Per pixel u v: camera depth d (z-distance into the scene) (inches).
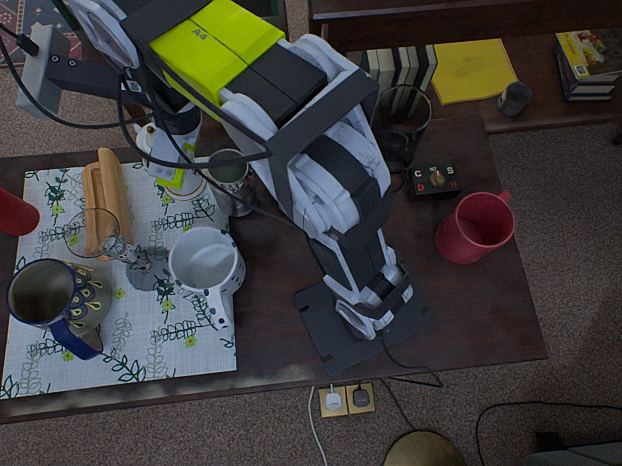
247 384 22.09
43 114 15.44
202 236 22.42
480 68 55.38
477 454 47.49
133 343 22.62
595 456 39.91
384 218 12.30
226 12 10.92
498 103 53.19
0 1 66.48
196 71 10.16
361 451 47.43
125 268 23.89
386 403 49.02
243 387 22.04
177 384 22.05
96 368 22.21
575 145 59.97
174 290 23.52
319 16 29.88
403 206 25.34
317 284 23.42
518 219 56.38
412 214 25.19
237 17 10.79
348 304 17.26
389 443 47.72
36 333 22.74
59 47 15.85
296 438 47.76
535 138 60.27
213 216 24.94
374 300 16.90
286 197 10.93
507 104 51.72
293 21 66.35
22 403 21.70
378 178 11.33
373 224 11.99
